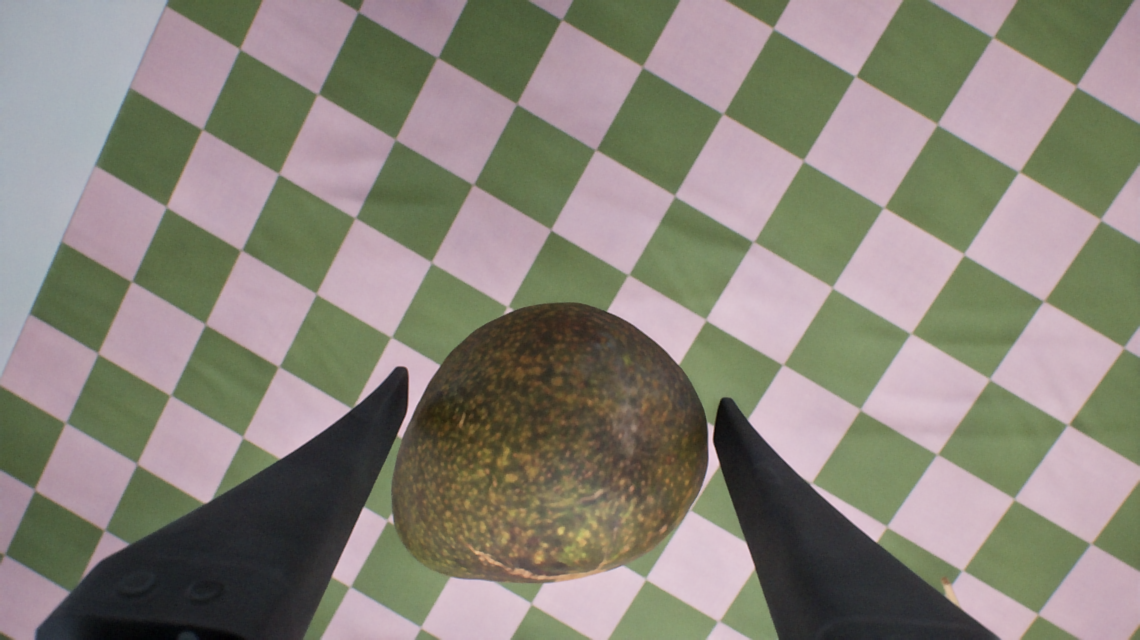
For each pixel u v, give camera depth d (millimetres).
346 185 363
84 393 389
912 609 112
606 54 345
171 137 366
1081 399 351
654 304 360
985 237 344
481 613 390
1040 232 342
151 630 95
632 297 360
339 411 380
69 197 366
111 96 356
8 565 407
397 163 360
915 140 340
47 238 367
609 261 358
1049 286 345
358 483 141
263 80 359
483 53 349
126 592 98
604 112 349
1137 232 339
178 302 378
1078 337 347
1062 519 360
